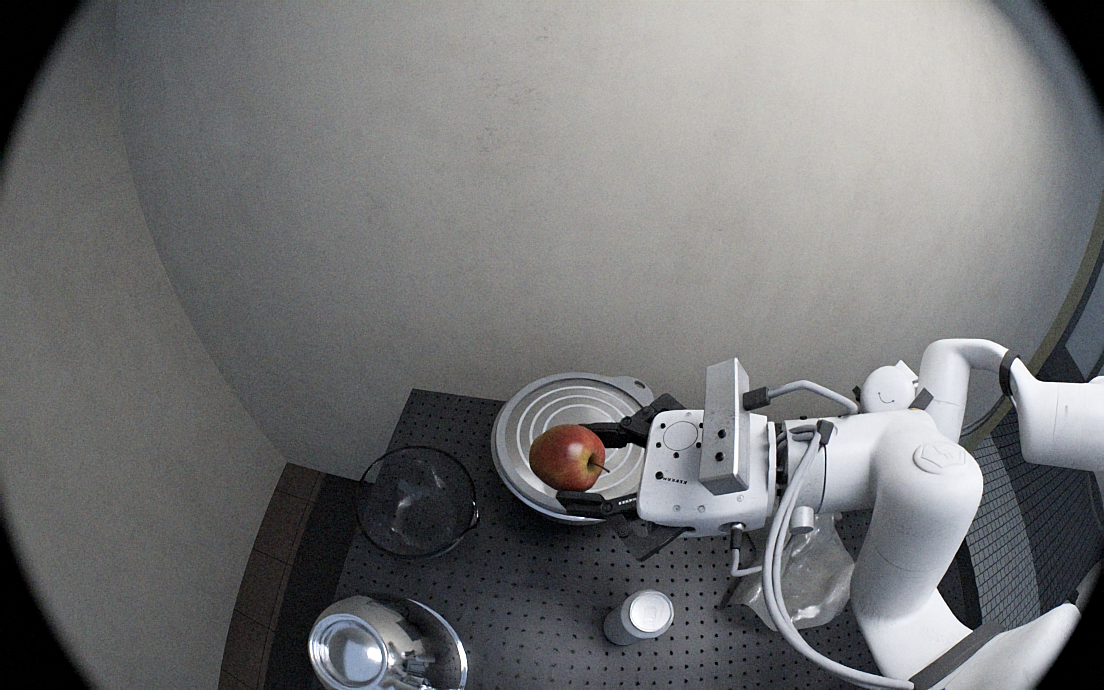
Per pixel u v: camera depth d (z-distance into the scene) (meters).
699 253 0.642
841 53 0.365
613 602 0.513
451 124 0.517
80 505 0.304
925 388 0.297
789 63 0.401
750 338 0.762
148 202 0.556
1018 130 0.283
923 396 0.296
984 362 0.241
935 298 0.630
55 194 0.218
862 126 0.437
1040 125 0.228
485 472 0.684
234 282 0.736
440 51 0.437
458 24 0.409
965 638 0.071
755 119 0.474
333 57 0.425
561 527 0.612
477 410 0.789
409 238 0.656
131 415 0.579
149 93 0.362
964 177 0.425
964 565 0.922
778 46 0.387
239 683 0.607
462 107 0.499
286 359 0.912
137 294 0.604
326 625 0.309
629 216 0.608
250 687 0.616
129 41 0.231
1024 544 0.797
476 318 0.773
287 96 0.459
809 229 0.583
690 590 0.523
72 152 0.234
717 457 0.206
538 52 0.440
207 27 0.316
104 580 0.292
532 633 0.471
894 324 0.698
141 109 0.380
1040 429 0.136
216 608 0.748
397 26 0.404
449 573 0.535
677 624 0.479
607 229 0.627
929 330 0.695
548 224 0.628
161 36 0.277
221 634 0.714
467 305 0.752
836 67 0.383
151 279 0.656
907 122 0.403
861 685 0.092
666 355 0.809
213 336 0.880
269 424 1.186
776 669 0.393
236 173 0.546
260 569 1.007
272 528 1.153
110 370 0.505
